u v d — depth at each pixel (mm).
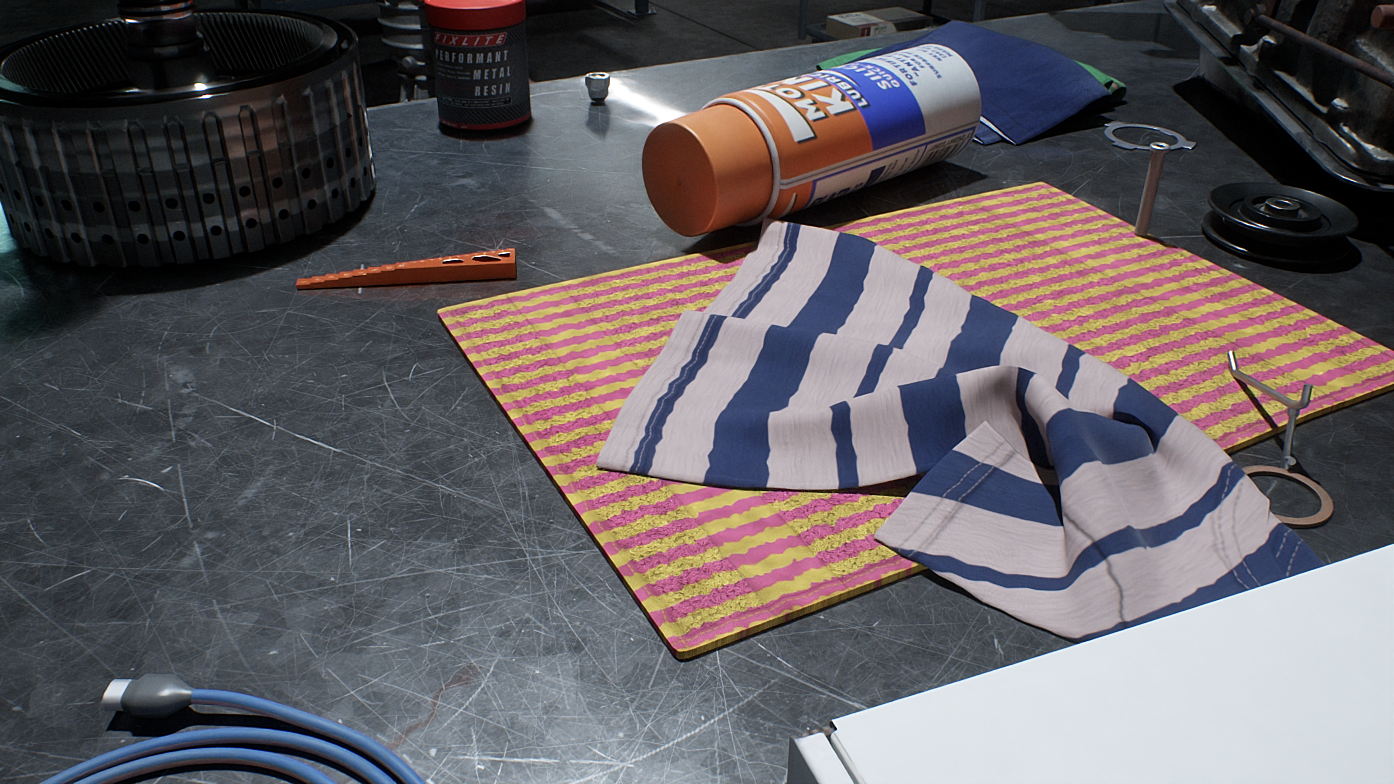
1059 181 787
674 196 672
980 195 751
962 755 278
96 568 422
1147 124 902
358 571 424
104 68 753
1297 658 308
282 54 773
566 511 457
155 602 407
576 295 616
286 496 463
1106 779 272
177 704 355
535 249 677
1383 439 509
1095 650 310
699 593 410
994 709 291
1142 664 306
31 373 546
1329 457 496
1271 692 297
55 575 418
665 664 384
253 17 768
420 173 786
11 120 603
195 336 580
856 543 435
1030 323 562
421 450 493
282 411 519
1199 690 297
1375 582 335
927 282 599
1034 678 301
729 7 5187
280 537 440
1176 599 407
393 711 364
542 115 900
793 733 359
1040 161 822
